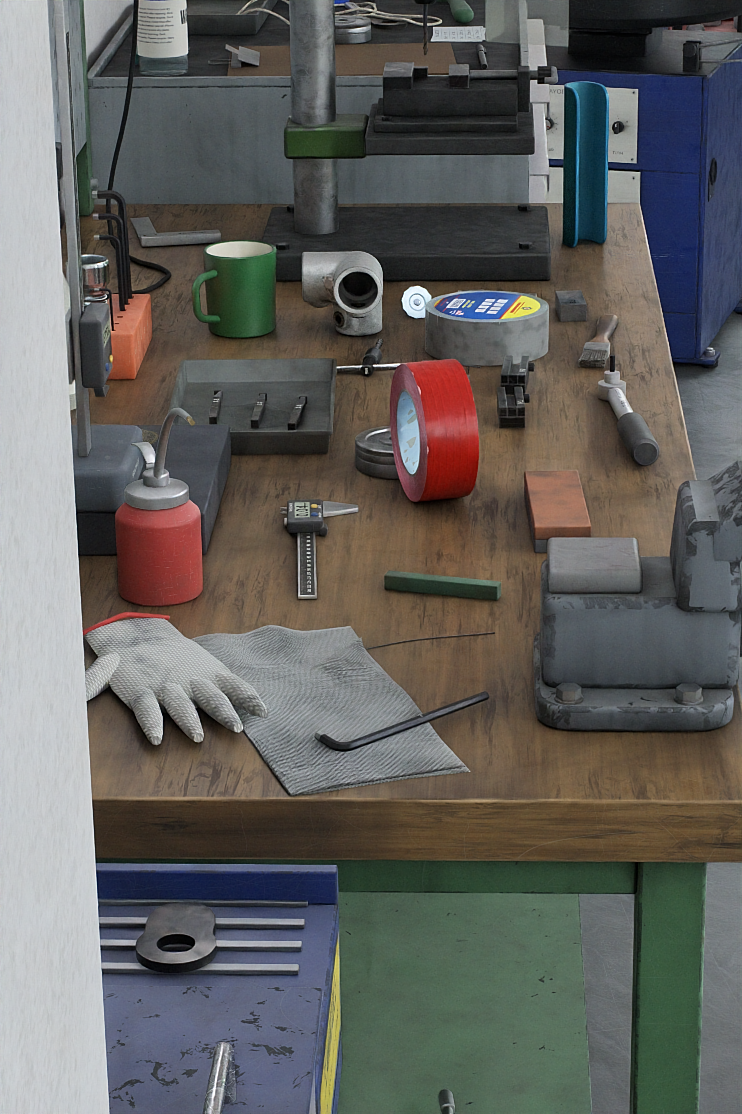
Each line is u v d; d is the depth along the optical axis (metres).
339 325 3.052
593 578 2.067
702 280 5.740
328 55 3.275
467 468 2.491
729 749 2.030
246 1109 1.476
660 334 3.046
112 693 2.142
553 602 2.065
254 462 2.656
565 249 3.400
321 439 2.670
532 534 2.437
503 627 2.257
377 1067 2.888
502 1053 2.910
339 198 3.733
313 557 2.402
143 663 2.150
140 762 2.023
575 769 2.002
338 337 3.053
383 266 3.260
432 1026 2.964
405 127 3.245
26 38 0.904
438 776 1.994
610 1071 3.212
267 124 3.700
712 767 2.002
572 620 2.066
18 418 0.891
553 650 2.076
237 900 1.833
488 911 3.205
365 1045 2.929
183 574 2.306
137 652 2.172
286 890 1.830
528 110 3.286
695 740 2.046
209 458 2.545
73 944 1.010
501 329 2.925
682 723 2.055
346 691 2.134
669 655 2.073
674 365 5.839
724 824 1.956
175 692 2.088
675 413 2.781
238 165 3.722
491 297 3.015
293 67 3.285
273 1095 1.488
